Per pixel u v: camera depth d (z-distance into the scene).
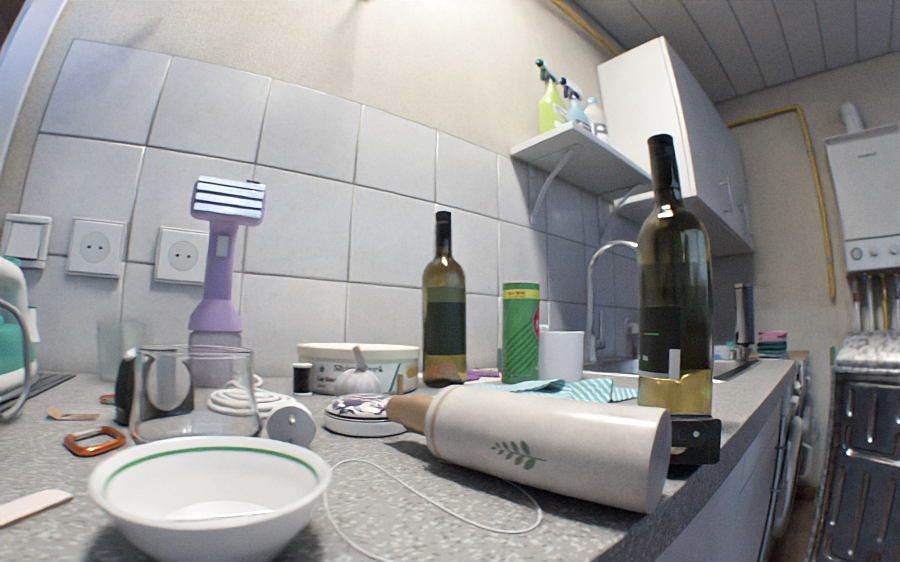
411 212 0.826
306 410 0.261
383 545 0.141
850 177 1.211
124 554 0.098
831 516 0.647
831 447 0.712
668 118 1.189
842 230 1.265
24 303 0.307
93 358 0.446
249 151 0.620
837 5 0.972
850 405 0.672
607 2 1.395
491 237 0.965
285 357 0.643
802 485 1.457
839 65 1.322
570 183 1.207
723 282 2.009
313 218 0.692
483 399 0.229
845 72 1.312
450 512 0.174
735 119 1.923
